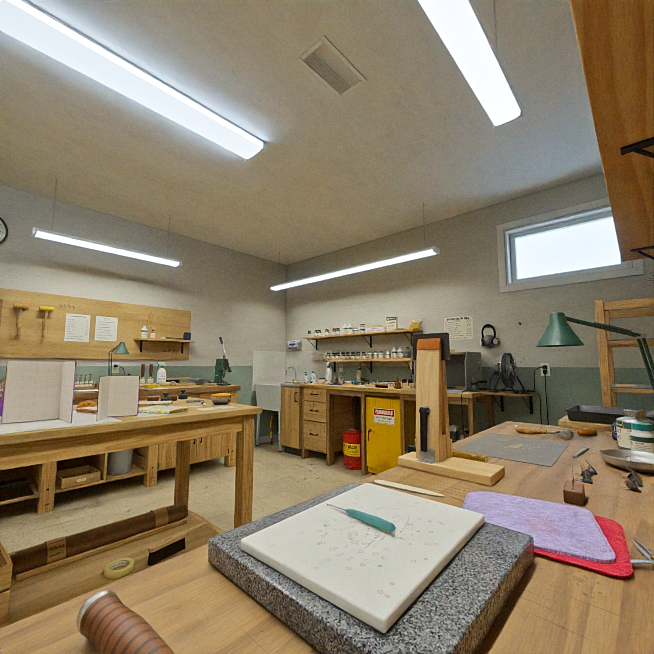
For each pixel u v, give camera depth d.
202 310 4.427
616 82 0.494
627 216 0.937
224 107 2.157
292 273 5.454
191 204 3.464
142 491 3.084
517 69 1.875
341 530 0.435
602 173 2.877
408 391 3.248
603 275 2.809
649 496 0.669
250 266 5.030
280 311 5.395
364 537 0.418
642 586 0.396
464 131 2.373
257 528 0.467
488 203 3.427
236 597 0.376
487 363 3.374
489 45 1.177
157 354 3.959
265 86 1.993
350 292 4.620
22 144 2.525
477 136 2.424
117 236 3.752
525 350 3.160
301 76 1.924
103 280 3.624
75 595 1.395
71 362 1.394
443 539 0.413
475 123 2.294
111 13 1.581
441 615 0.305
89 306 3.499
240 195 3.277
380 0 1.522
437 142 2.491
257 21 1.616
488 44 1.170
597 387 2.790
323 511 0.492
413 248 4.026
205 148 2.566
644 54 0.449
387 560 0.369
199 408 1.834
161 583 0.399
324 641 0.297
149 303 3.950
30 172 2.893
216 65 1.854
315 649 0.307
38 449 1.230
